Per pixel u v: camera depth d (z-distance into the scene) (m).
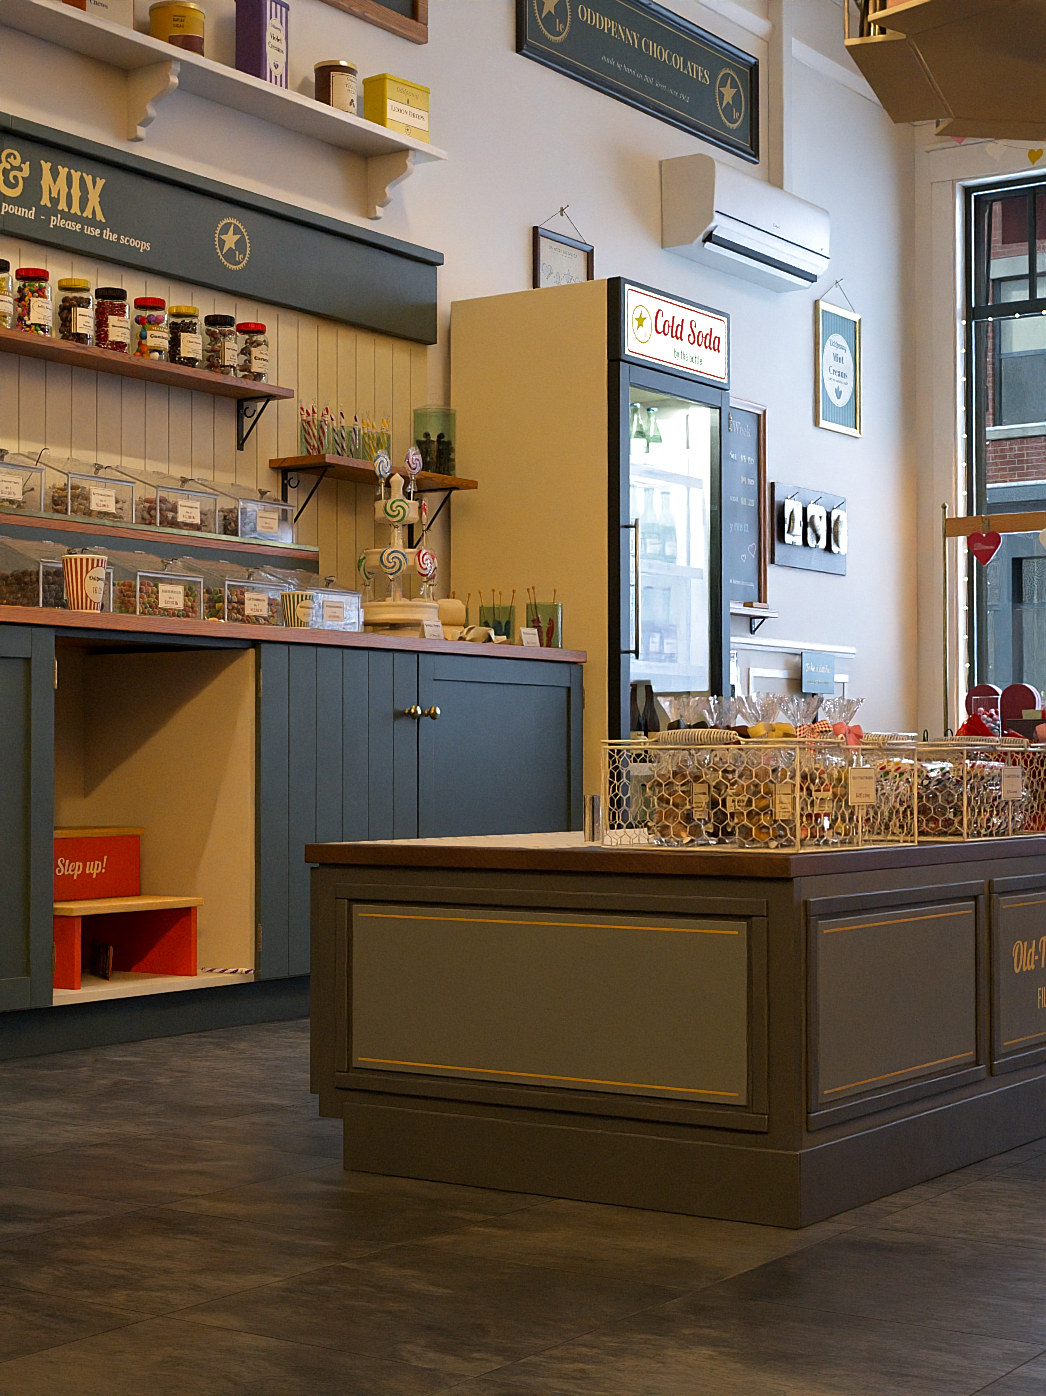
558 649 5.754
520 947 2.941
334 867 3.131
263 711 4.805
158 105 5.357
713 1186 2.763
